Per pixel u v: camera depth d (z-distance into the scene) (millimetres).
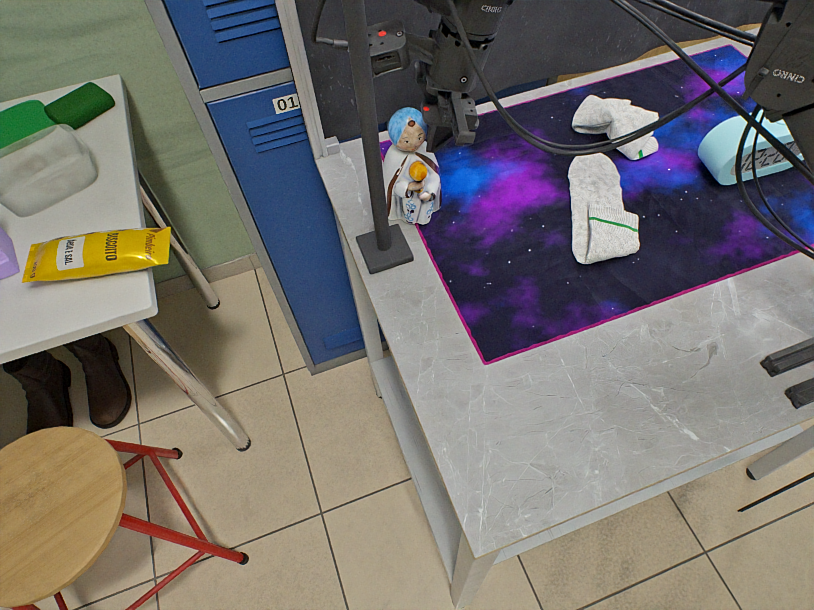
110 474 979
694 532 1306
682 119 832
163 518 1371
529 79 892
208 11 701
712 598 1231
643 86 878
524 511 537
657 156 792
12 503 958
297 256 1129
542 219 735
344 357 1529
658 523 1320
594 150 561
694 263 687
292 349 1617
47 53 1083
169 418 1515
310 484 1402
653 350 626
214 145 857
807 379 599
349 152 823
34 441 1018
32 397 1458
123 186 960
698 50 925
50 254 819
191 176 1425
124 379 1564
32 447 1012
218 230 1604
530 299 668
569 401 596
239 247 1688
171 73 1199
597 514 1119
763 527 1306
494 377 615
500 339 640
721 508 1333
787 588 1236
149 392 1560
